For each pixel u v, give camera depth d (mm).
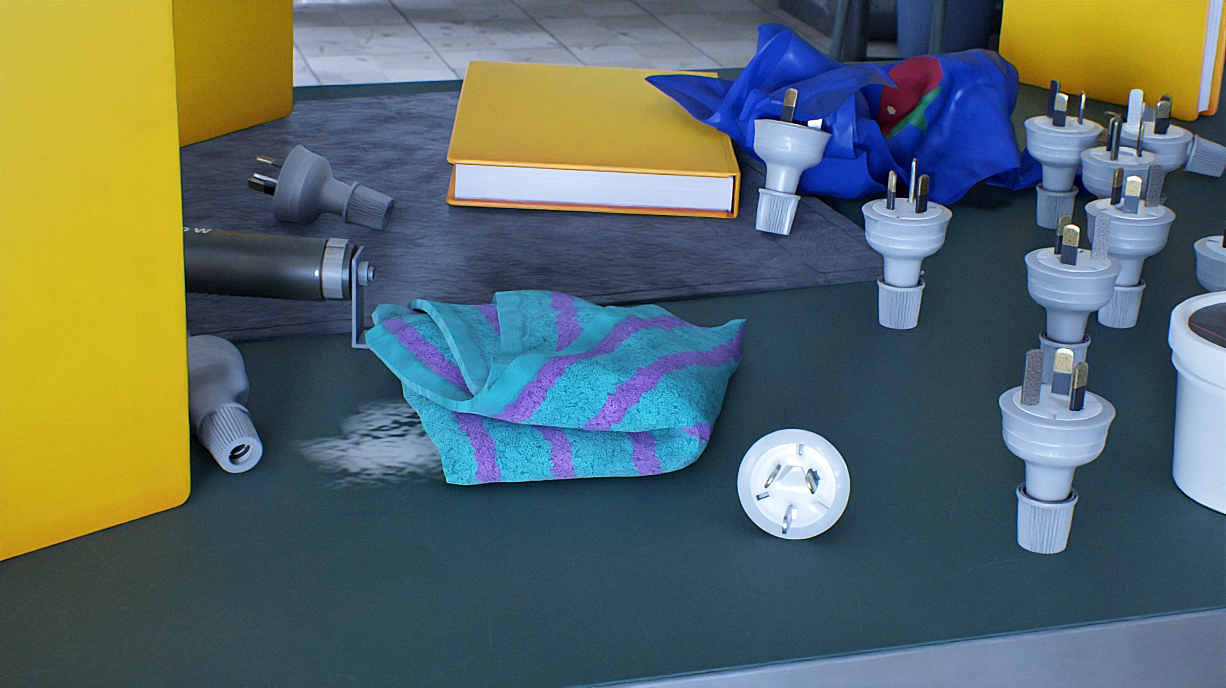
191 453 807
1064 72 1367
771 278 1009
